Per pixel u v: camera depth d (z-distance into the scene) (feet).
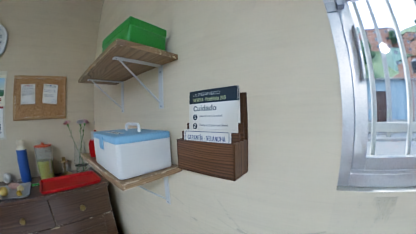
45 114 2.682
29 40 2.202
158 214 2.110
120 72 1.955
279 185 1.109
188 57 1.594
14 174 2.006
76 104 3.307
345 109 0.876
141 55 1.466
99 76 2.002
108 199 2.727
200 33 1.485
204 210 1.571
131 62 1.631
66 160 2.919
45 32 2.485
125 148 1.304
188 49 1.589
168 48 1.777
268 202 1.161
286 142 1.075
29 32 2.157
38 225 1.576
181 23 1.637
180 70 1.670
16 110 2.123
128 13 2.450
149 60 1.634
